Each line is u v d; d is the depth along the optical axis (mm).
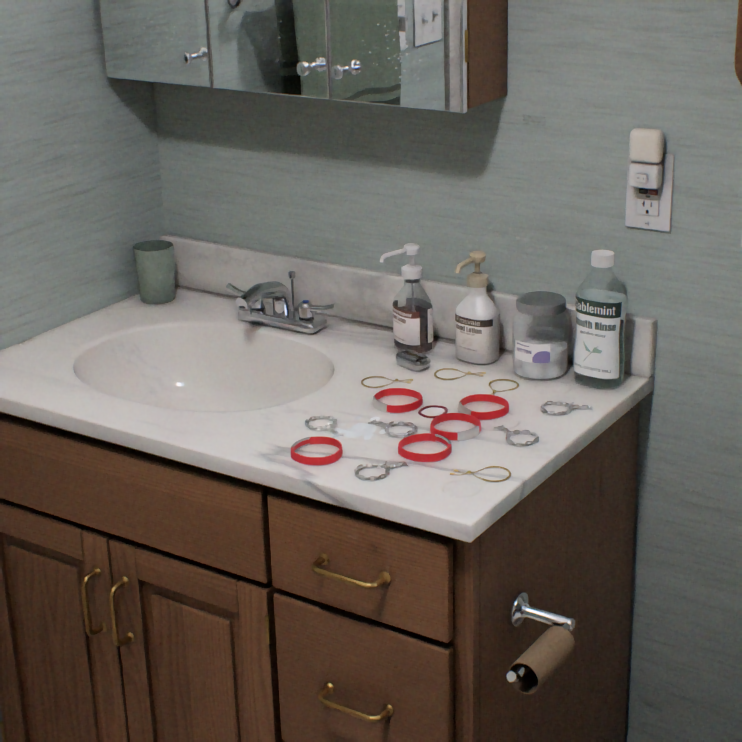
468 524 1709
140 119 2495
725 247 2013
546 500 1921
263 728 2050
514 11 2076
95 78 2385
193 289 2578
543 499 1912
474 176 2203
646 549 2250
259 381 2378
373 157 2296
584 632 2129
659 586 2258
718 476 2137
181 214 2568
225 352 2404
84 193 2412
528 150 2137
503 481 1810
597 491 2070
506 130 2146
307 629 1934
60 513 2152
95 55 2375
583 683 2164
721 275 2030
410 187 2276
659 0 1951
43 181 2328
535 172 2142
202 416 2031
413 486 1804
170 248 2483
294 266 2433
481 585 1797
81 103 2368
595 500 2070
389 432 1952
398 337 2244
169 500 2007
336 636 1907
